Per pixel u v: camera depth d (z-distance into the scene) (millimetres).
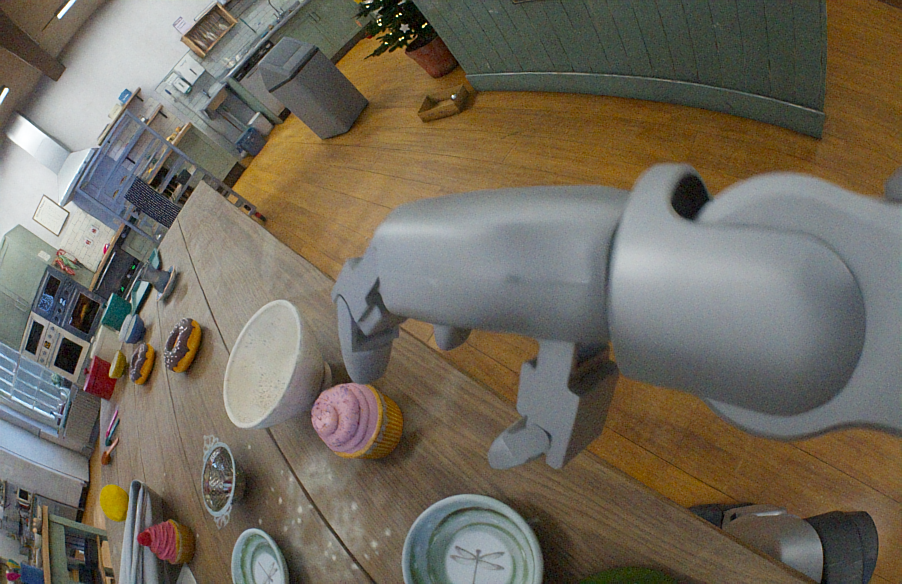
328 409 271
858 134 703
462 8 1437
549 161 1454
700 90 1076
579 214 87
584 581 164
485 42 1589
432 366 309
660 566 156
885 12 584
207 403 491
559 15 1197
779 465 610
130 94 2966
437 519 228
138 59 2933
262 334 372
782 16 587
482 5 1360
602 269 83
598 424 133
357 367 187
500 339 1223
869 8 666
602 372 125
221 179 3763
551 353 118
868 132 674
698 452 753
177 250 1013
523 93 1760
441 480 258
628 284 73
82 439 3610
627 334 76
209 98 3711
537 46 1432
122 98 2916
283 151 3385
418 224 109
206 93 3587
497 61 1678
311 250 2130
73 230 3108
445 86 2223
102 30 2441
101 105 2855
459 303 105
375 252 132
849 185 704
